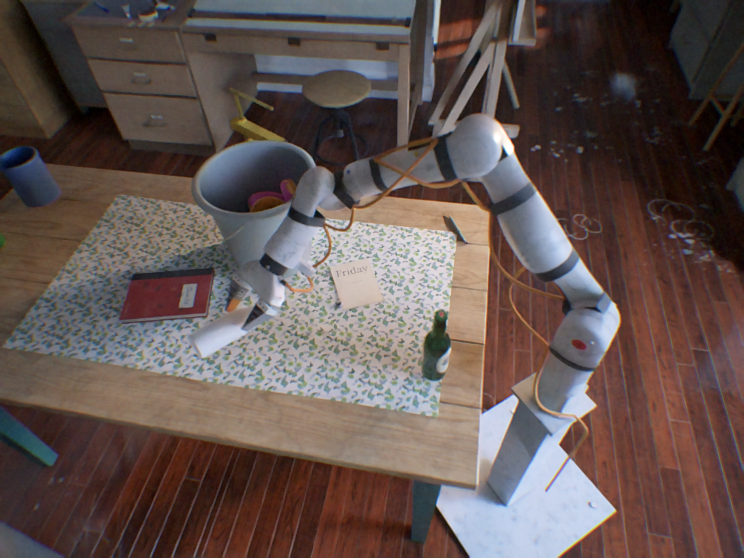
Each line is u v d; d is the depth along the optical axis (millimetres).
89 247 1422
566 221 2477
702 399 1843
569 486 1652
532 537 1558
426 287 1277
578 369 1009
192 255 1386
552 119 3058
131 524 1643
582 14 3994
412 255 1351
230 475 1734
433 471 978
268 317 1011
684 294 2158
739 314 2079
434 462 989
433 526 1602
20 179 1464
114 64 2579
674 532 1562
